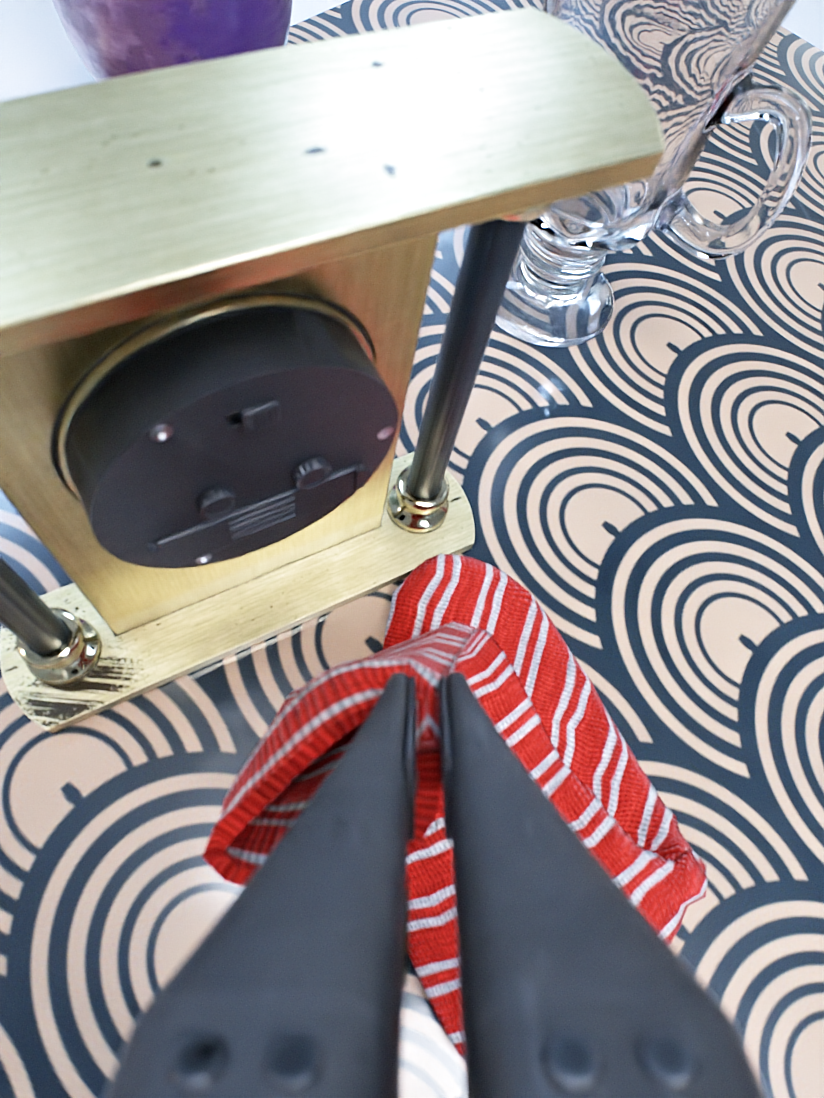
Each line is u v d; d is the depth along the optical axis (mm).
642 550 263
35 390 118
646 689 240
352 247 99
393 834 86
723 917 212
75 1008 181
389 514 246
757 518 276
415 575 237
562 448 277
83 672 208
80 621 213
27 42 344
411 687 124
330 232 95
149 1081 54
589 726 223
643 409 291
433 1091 184
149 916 193
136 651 216
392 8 391
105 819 201
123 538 141
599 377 295
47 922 189
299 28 371
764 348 316
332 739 130
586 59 121
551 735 221
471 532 249
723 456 286
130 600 202
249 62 108
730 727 238
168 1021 59
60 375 118
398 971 70
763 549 270
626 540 264
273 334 123
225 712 219
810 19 458
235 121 102
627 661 243
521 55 119
